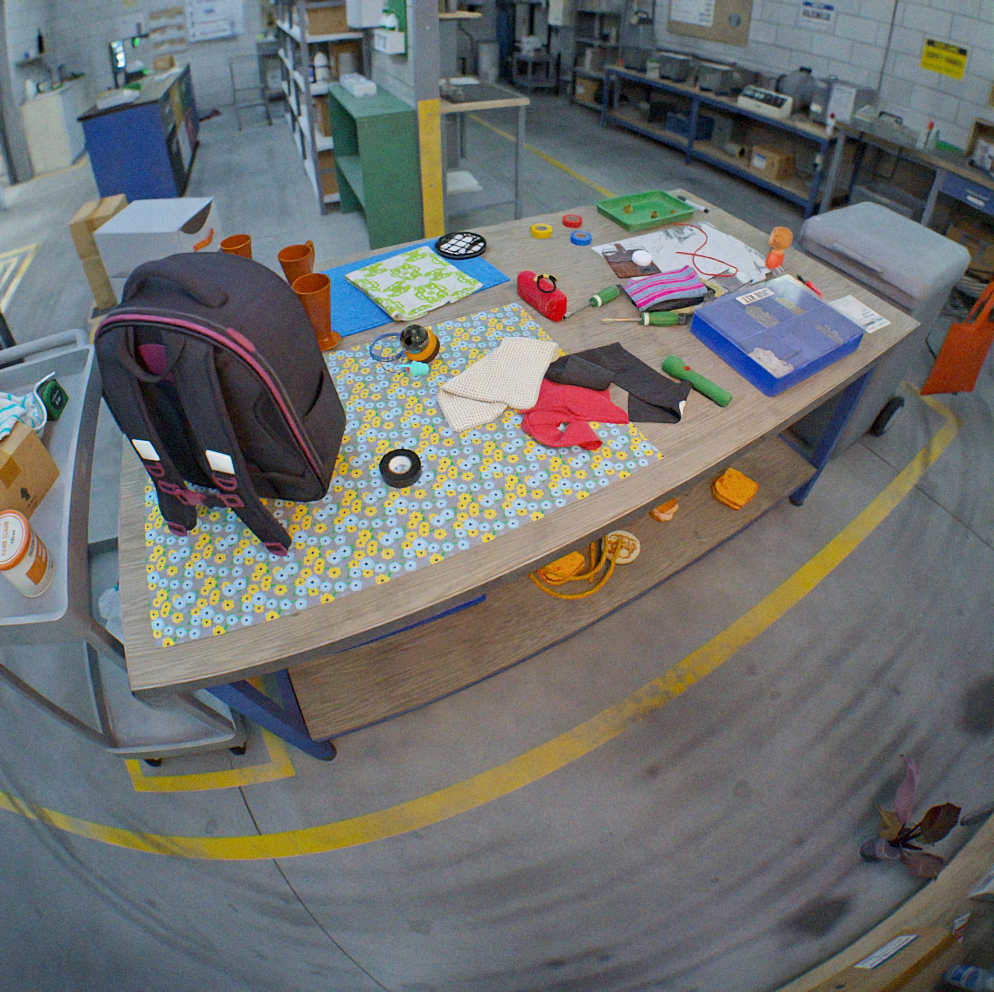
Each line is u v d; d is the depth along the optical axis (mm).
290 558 632
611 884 644
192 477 673
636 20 4857
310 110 3088
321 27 2934
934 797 670
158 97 3008
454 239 1463
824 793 798
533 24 7195
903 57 3336
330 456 713
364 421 880
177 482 574
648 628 1278
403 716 1015
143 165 3115
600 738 1002
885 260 1397
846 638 1201
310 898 480
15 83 3680
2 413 600
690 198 1881
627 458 848
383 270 1306
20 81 3812
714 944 412
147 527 619
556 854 723
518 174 2939
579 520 741
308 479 659
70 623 426
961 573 1326
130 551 577
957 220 2977
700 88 4449
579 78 6434
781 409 960
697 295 1228
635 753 965
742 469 1544
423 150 2539
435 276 1295
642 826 789
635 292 1251
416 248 1433
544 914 560
